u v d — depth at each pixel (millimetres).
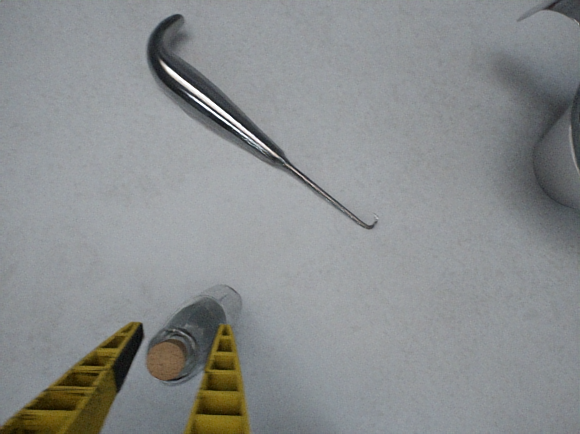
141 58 265
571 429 253
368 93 264
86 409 144
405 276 258
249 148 252
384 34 267
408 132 263
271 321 256
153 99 263
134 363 254
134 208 259
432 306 257
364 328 256
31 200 259
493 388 254
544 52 266
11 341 254
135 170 261
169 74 241
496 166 262
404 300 257
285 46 266
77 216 259
